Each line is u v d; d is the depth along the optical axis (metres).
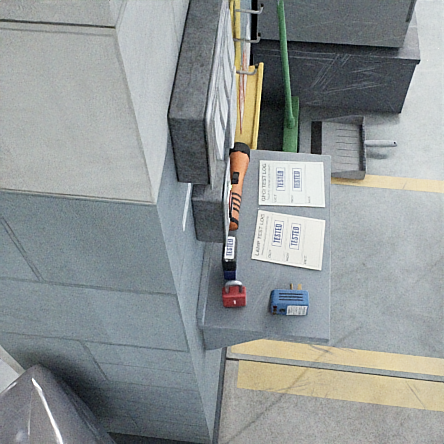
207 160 0.631
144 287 0.716
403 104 2.138
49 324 0.869
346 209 1.970
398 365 1.692
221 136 0.655
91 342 0.914
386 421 1.613
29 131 0.485
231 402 1.653
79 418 0.942
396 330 1.747
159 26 0.517
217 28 0.641
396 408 1.630
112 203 0.563
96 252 0.654
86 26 0.384
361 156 2.078
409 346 1.720
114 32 0.385
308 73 2.069
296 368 1.696
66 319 0.842
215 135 0.623
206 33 0.636
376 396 1.649
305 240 1.034
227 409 1.643
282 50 1.739
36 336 0.922
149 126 0.503
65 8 0.373
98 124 0.466
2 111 0.467
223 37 0.664
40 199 0.573
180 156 0.629
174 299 0.736
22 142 0.499
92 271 0.696
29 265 0.704
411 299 1.796
